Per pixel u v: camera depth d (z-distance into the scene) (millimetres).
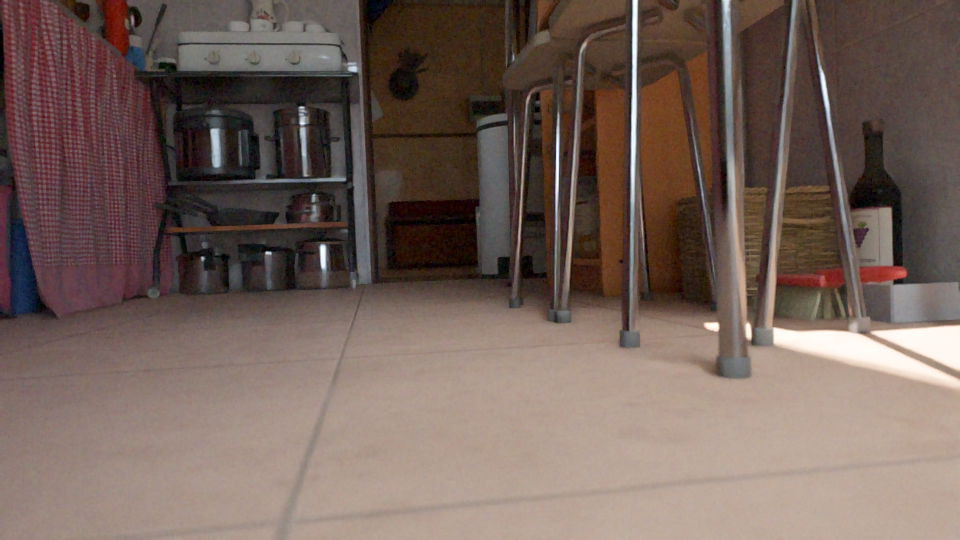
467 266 5967
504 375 592
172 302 2020
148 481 340
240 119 2457
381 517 280
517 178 1288
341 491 313
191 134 2393
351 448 384
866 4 1177
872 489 289
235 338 974
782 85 679
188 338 1001
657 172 1536
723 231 540
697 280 1284
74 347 945
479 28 6675
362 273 2853
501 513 279
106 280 2040
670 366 603
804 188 1146
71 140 1827
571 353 702
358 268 2850
